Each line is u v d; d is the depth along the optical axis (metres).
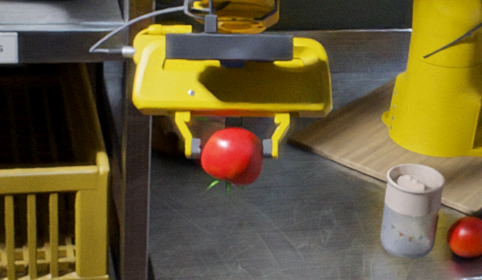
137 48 1.330
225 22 1.327
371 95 2.125
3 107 1.996
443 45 1.886
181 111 1.312
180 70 1.315
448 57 1.894
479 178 1.906
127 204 1.518
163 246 1.670
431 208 1.666
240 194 1.811
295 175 1.877
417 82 1.931
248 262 1.658
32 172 1.483
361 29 2.190
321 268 1.663
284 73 1.315
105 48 1.423
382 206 1.823
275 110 1.311
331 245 1.716
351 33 2.185
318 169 1.901
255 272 1.639
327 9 2.174
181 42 1.257
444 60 1.897
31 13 1.427
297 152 1.942
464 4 1.875
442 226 1.791
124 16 1.432
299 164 1.909
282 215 1.772
